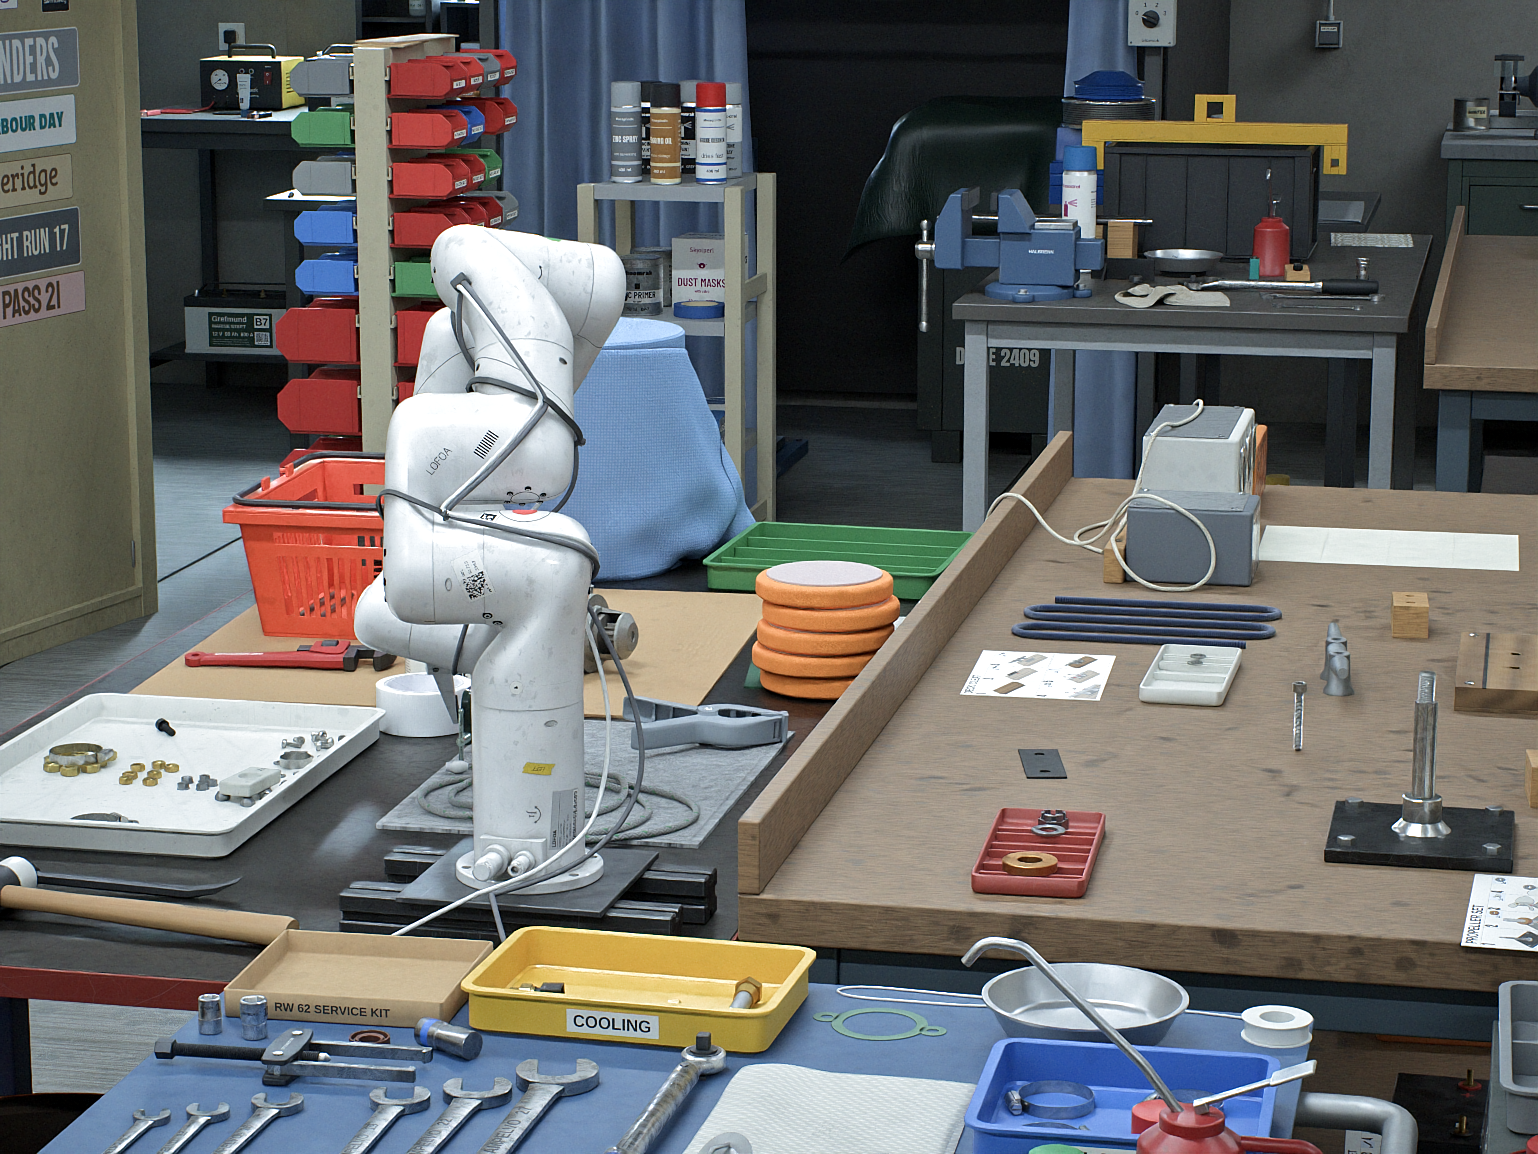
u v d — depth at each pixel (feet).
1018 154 31.315
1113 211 22.505
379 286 21.480
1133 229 22.111
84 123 24.726
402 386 21.616
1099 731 10.699
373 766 11.556
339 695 12.456
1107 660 11.611
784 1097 7.988
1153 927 8.838
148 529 25.767
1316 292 20.852
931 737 10.627
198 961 9.556
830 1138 7.768
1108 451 28.449
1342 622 12.182
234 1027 8.534
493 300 9.821
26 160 24.145
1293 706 11.008
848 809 9.841
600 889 9.692
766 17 34.390
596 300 10.119
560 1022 8.439
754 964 8.802
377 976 8.885
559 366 9.785
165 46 36.036
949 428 32.129
